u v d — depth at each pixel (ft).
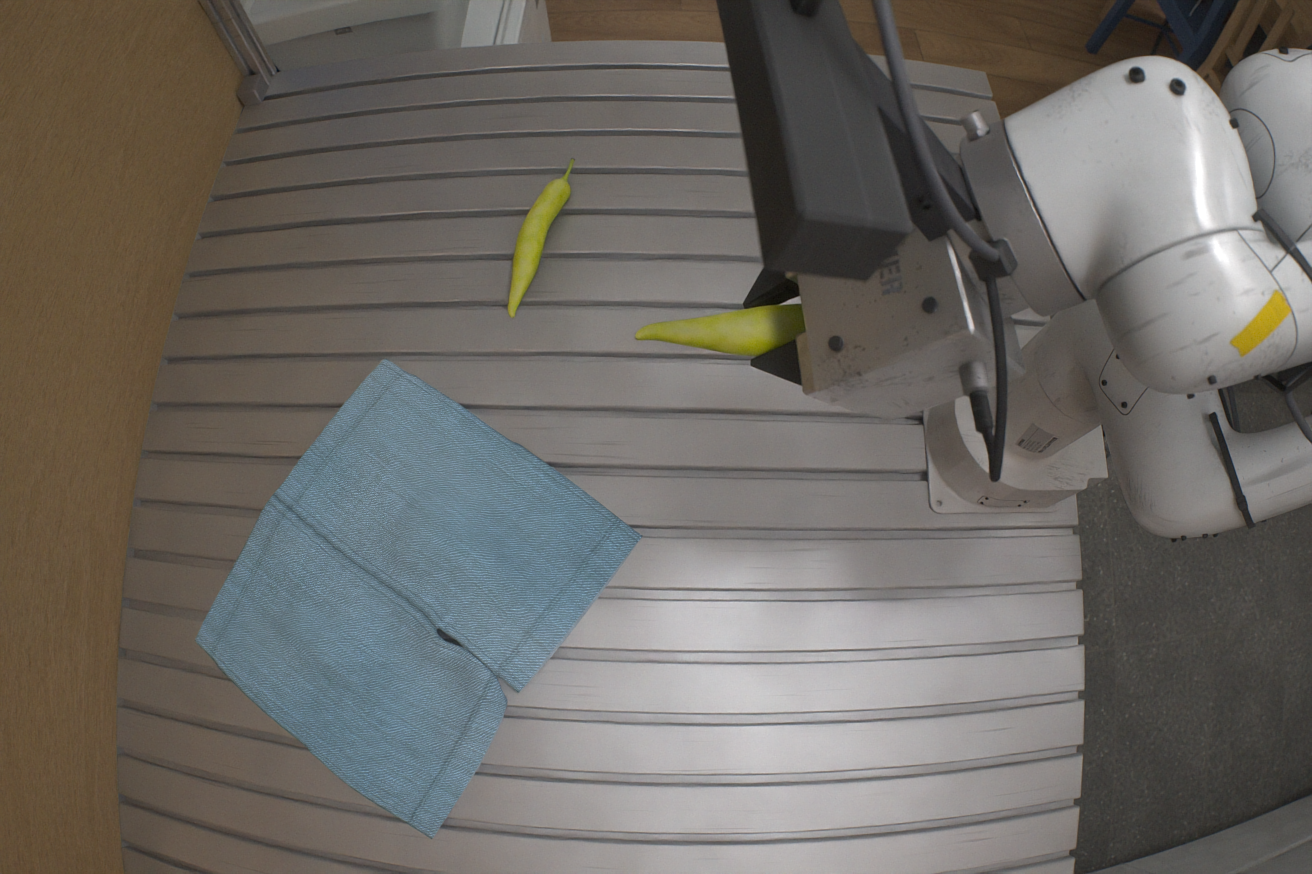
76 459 1.705
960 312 0.799
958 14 6.323
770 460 2.027
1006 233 0.759
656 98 2.423
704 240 2.228
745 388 2.087
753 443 2.041
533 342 2.133
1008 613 1.892
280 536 1.935
